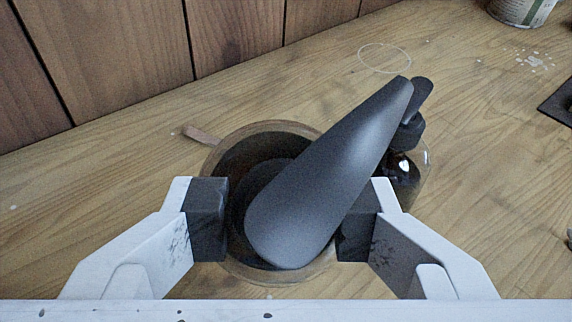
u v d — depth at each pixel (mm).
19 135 426
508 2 694
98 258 74
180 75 519
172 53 489
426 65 602
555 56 646
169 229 84
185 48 497
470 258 75
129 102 493
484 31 691
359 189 74
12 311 55
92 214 380
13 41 364
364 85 556
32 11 359
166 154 440
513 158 471
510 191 435
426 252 77
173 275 91
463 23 707
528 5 677
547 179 451
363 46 630
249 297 333
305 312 56
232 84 538
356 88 550
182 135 463
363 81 562
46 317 54
